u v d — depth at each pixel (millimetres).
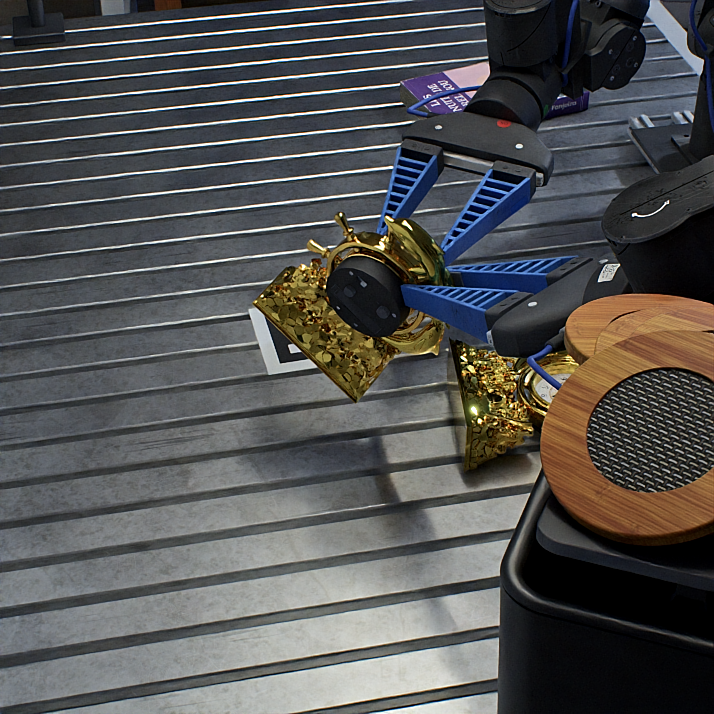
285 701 925
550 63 1186
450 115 1168
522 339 858
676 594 557
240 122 1539
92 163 1467
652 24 1721
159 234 1361
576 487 573
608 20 1204
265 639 967
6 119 1541
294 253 1338
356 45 1678
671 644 554
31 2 1674
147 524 1054
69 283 1307
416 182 1114
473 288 942
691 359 588
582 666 580
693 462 560
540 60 1167
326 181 1436
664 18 1738
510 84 1163
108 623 979
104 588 1004
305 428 1138
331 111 1554
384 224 1089
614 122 1533
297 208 1396
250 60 1649
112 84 1604
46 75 1622
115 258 1330
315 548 1033
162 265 1320
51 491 1082
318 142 1498
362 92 1586
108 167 1460
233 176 1445
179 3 2916
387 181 1436
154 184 1434
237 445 1122
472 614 983
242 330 1241
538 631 576
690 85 1594
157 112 1560
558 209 1392
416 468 1112
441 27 1716
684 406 577
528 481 1088
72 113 1551
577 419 593
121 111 1554
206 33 1706
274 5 1767
